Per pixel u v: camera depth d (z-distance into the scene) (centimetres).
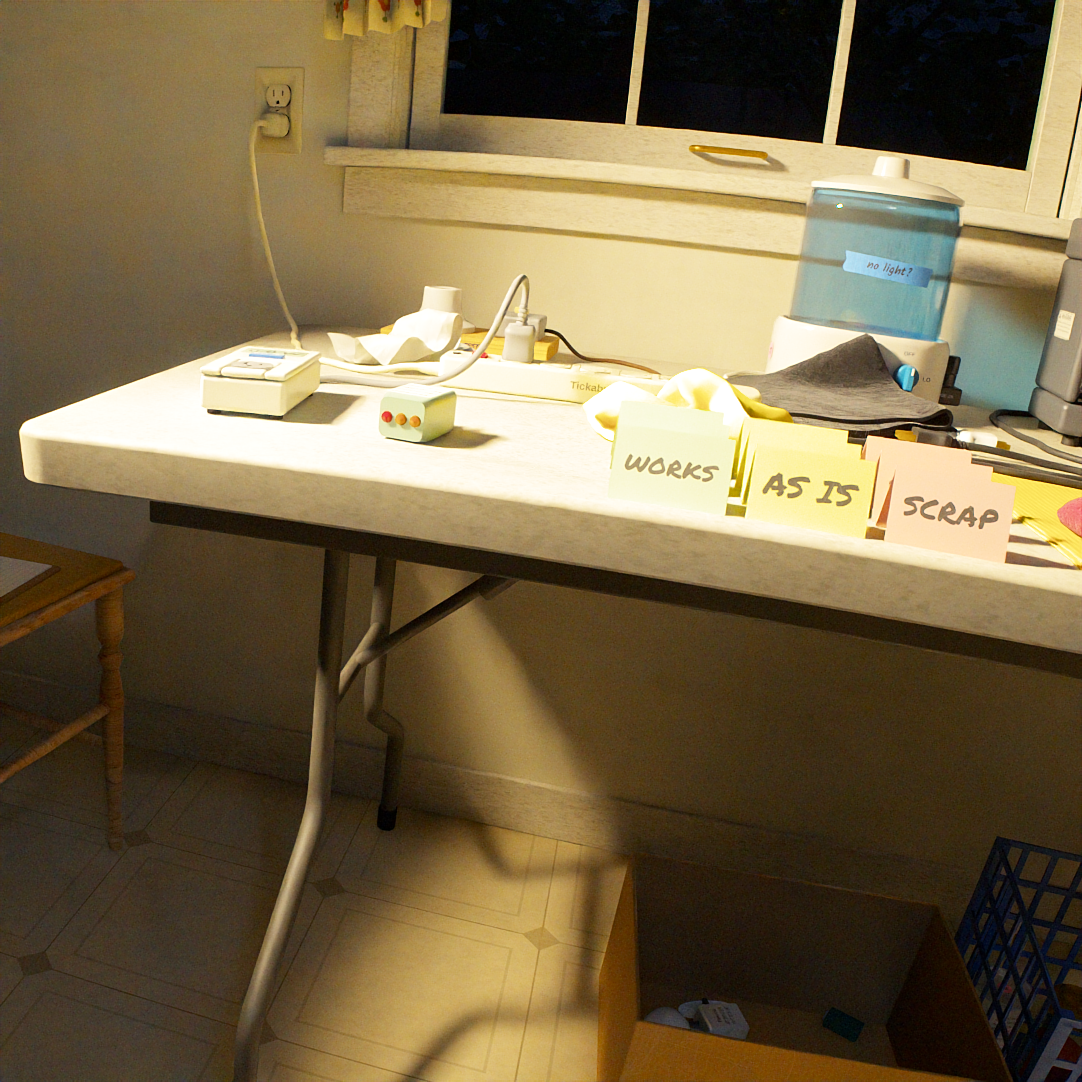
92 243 149.7
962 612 57.4
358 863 152.0
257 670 167.6
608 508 63.1
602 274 127.1
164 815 161.7
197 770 174.4
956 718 130.9
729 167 120.8
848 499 60.1
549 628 147.6
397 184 130.5
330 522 70.1
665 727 146.8
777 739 141.4
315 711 105.1
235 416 82.0
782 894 117.9
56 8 137.7
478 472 68.9
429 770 162.0
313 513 70.2
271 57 130.7
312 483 69.3
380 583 122.9
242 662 168.1
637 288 126.2
